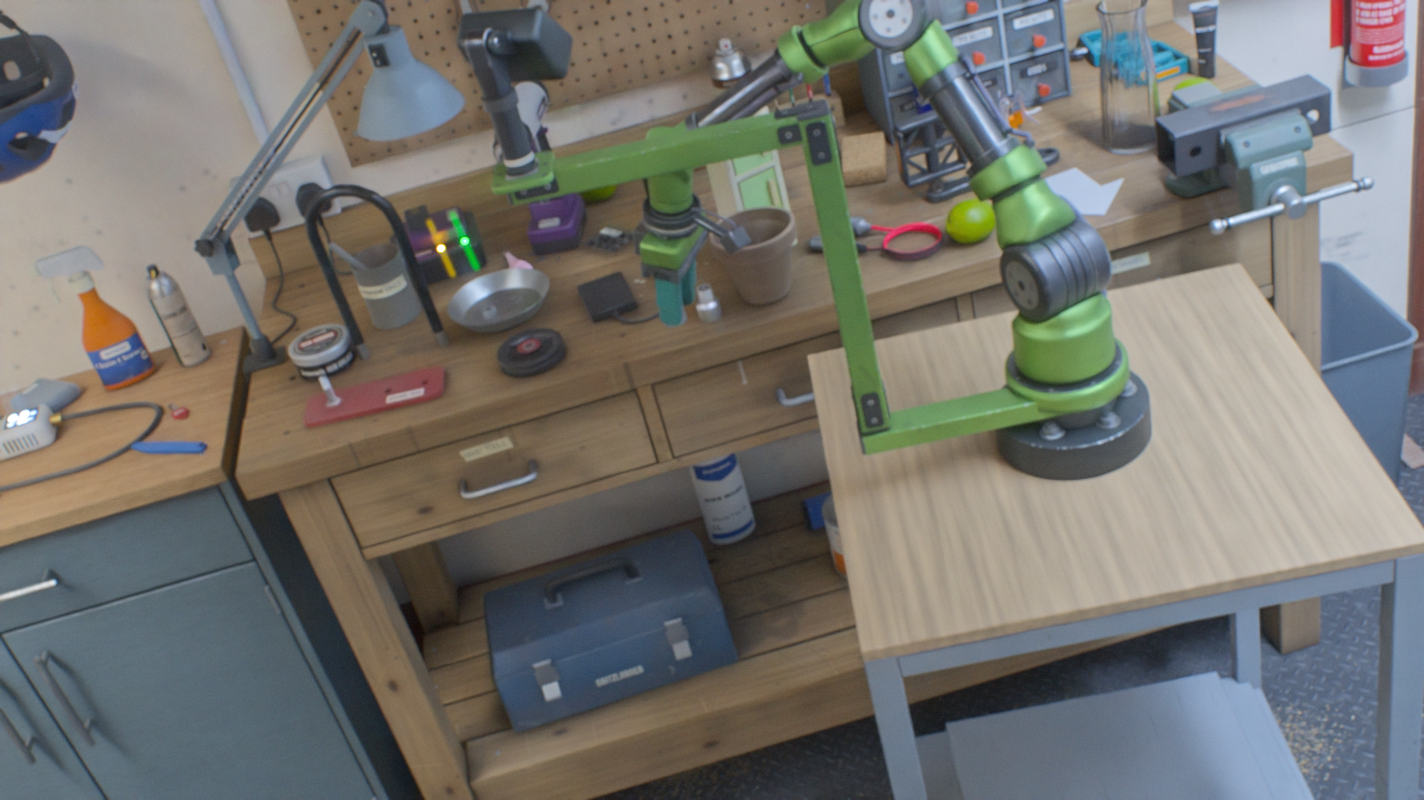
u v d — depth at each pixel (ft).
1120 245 6.593
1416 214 9.031
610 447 6.808
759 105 5.540
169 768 7.777
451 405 6.498
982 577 5.133
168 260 7.881
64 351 8.043
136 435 7.224
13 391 7.882
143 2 7.192
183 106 7.480
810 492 9.056
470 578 9.279
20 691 7.365
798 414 6.893
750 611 8.322
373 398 6.637
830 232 4.974
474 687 8.314
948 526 5.383
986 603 5.028
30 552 6.971
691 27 7.632
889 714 5.138
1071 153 7.109
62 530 6.941
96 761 7.671
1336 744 7.714
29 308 7.885
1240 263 6.885
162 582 7.182
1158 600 4.910
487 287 7.165
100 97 7.387
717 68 7.555
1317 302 7.058
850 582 5.257
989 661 7.948
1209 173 6.502
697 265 7.025
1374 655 8.124
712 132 4.810
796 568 8.528
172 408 7.342
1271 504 5.112
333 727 7.825
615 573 8.011
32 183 7.548
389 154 7.702
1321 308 9.010
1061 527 5.249
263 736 7.775
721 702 7.811
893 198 7.135
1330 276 8.874
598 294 6.917
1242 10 8.205
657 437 6.824
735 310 6.620
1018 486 5.476
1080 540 5.175
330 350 6.859
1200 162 6.181
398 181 7.875
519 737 7.926
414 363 6.863
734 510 8.718
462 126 7.692
